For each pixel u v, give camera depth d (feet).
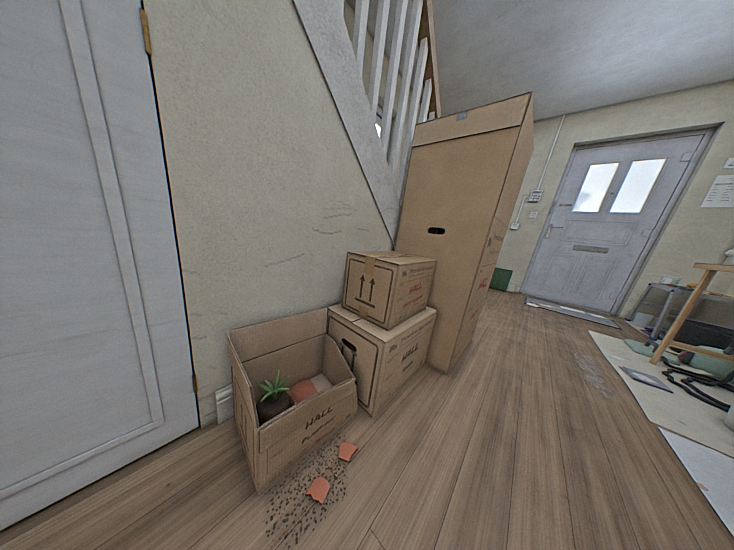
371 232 3.134
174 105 1.303
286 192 1.975
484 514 1.645
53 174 1.066
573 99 7.454
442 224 3.002
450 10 5.100
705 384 3.993
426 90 3.399
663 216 7.251
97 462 1.495
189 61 1.303
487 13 5.066
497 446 2.207
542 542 1.540
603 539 1.608
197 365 1.802
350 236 2.808
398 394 2.713
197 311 1.689
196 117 1.388
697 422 2.982
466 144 2.676
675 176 7.032
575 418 2.742
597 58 5.862
